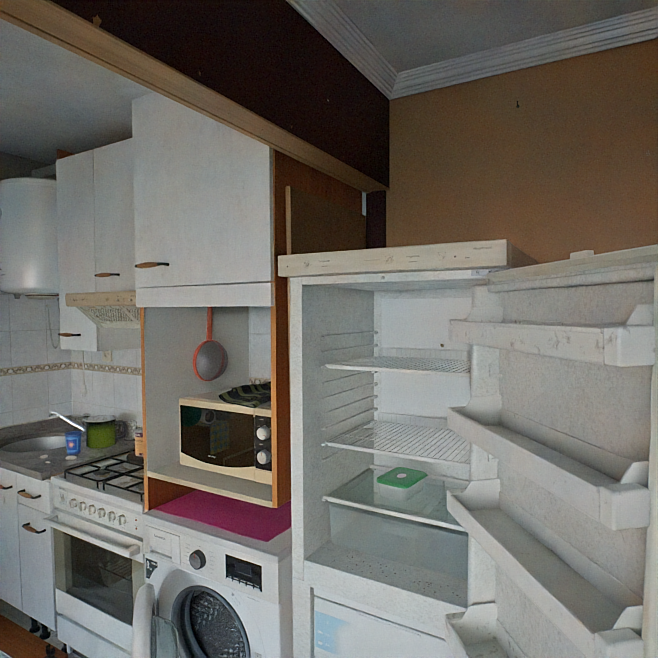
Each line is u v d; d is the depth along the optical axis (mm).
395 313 1710
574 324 738
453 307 1605
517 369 915
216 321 2023
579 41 1469
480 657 949
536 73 1561
